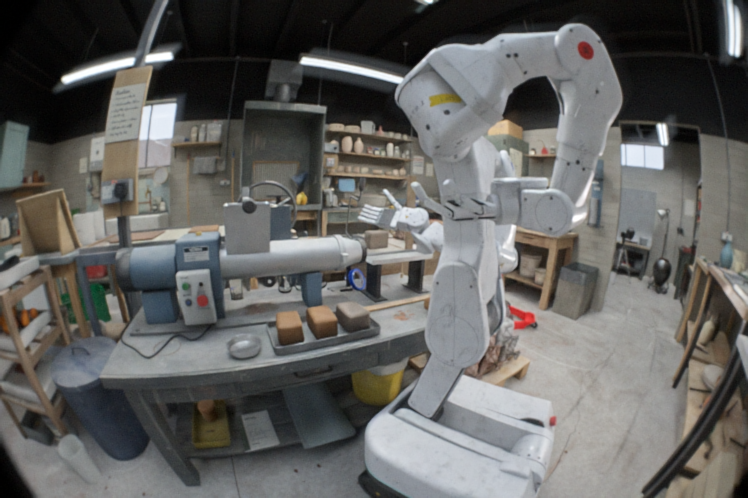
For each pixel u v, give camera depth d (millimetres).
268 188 3093
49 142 1243
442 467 548
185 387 553
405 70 3387
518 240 2677
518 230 2617
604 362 1420
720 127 746
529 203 435
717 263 760
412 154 4230
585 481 596
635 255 3773
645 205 3465
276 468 792
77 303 659
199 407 811
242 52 2596
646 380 1080
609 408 979
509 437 679
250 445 769
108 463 417
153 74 2040
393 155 4063
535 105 2737
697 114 970
